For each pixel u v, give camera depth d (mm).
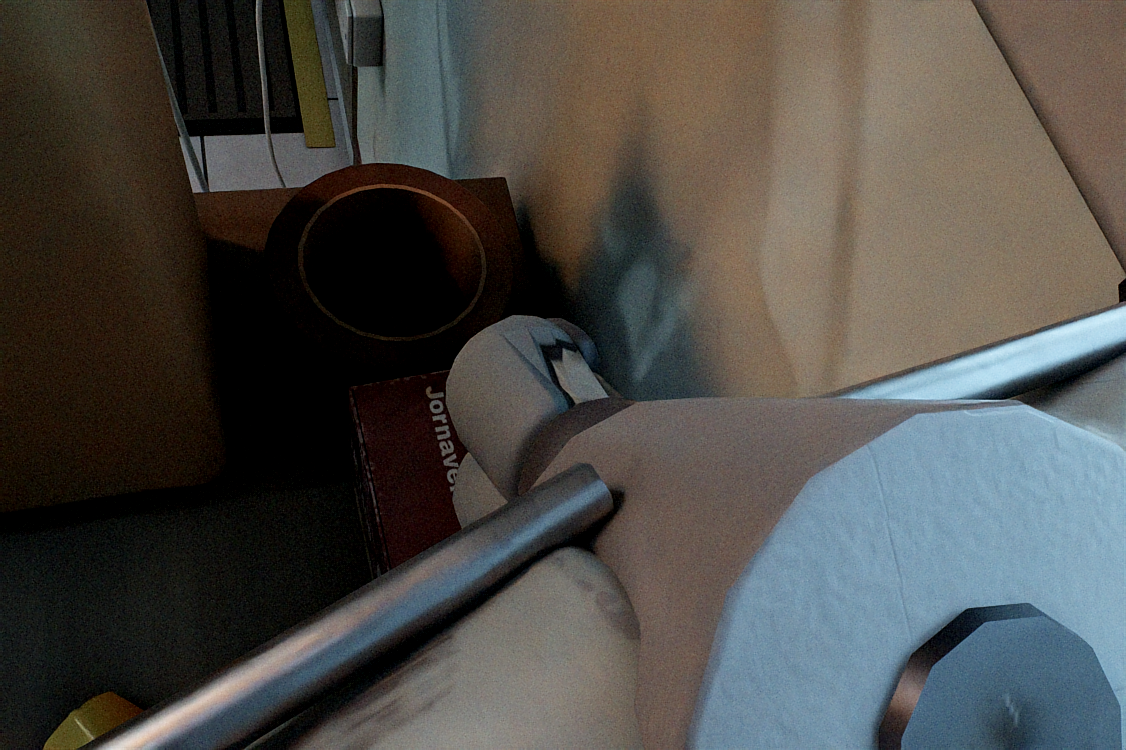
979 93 169
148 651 331
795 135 228
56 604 330
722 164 266
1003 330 171
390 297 419
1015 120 162
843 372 221
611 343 374
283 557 356
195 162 758
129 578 340
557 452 62
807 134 223
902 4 186
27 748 309
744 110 250
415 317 417
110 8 211
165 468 338
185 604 341
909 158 190
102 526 346
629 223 340
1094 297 151
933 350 190
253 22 1423
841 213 214
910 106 188
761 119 243
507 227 453
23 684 317
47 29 149
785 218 237
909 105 188
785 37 228
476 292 397
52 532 341
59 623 328
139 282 222
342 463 378
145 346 249
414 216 408
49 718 314
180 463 335
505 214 456
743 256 260
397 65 826
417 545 295
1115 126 77
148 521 351
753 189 251
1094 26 78
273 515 363
